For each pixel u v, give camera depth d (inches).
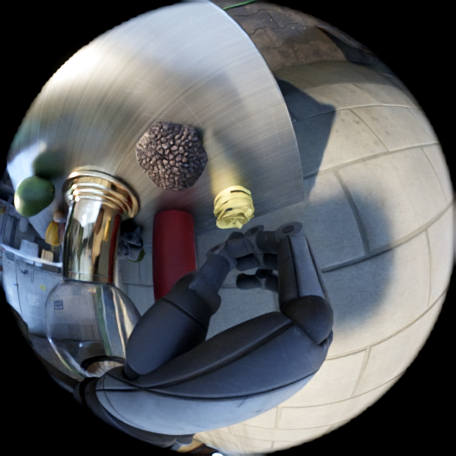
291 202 9.82
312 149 10.41
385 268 5.26
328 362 5.34
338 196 8.57
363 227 7.09
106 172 4.48
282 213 11.00
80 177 3.76
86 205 4.25
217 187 7.25
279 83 14.66
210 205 9.02
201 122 3.63
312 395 4.13
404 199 4.61
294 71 13.21
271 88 2.53
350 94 7.43
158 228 8.36
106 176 4.53
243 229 12.67
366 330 4.67
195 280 2.68
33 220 4.29
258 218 12.10
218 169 5.95
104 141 3.11
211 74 2.11
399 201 5.01
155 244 8.11
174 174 3.47
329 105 9.50
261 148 4.95
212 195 7.93
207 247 14.46
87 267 3.76
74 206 3.95
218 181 6.78
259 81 2.34
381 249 5.89
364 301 5.70
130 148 3.87
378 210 6.37
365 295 5.80
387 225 5.72
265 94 2.75
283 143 4.68
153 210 8.51
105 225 4.99
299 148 11.19
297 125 11.68
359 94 6.47
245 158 5.45
